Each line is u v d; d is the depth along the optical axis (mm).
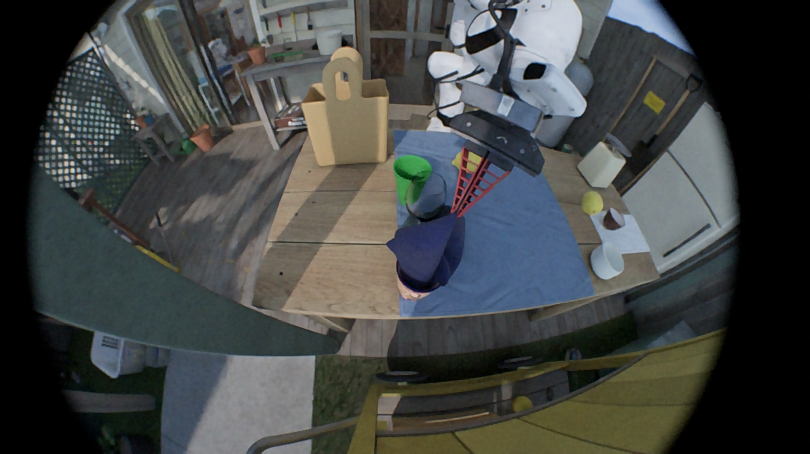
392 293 393
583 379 847
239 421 771
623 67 834
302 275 409
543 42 140
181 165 1984
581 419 179
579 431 150
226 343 245
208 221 1498
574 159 669
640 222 741
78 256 59
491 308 372
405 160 450
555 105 157
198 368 897
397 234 323
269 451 702
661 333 637
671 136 598
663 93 551
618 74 919
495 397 640
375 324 1129
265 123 1688
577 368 570
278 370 964
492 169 586
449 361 1014
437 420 559
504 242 451
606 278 367
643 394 136
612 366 406
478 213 494
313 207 501
